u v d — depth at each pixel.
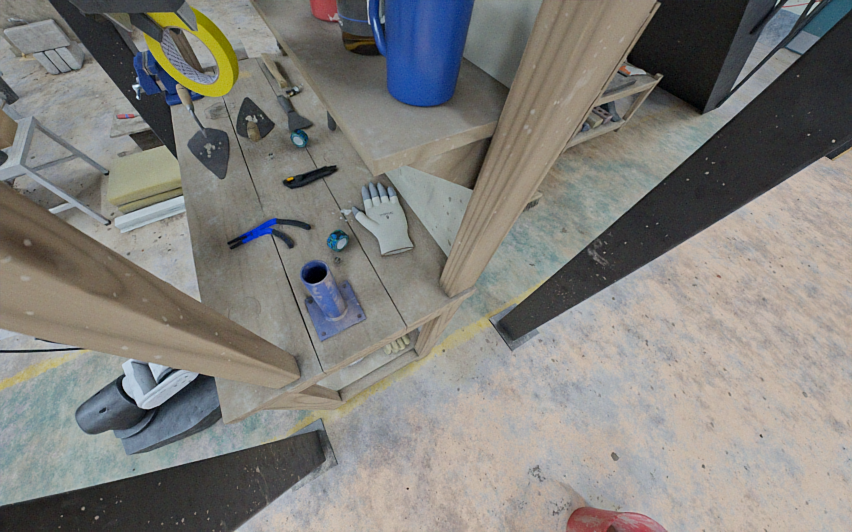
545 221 1.813
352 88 0.282
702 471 1.102
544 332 1.409
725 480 1.085
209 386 1.068
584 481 1.079
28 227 0.117
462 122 0.255
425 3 0.194
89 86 2.563
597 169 2.124
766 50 3.838
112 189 1.643
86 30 0.848
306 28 0.365
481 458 1.113
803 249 1.776
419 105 0.264
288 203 0.692
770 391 1.279
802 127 0.363
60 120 2.255
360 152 0.243
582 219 1.836
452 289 0.533
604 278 0.760
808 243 1.807
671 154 2.278
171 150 1.265
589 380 1.289
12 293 0.114
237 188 0.713
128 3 0.251
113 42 0.903
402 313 0.547
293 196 0.705
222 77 0.402
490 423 1.182
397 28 0.216
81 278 0.135
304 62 0.310
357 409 1.194
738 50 1.845
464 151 0.305
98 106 2.377
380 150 0.229
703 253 1.722
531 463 1.108
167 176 1.714
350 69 0.304
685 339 1.411
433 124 0.252
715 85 2.182
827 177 2.229
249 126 0.713
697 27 1.866
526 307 1.148
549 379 1.287
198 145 0.800
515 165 0.263
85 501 0.255
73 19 0.815
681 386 1.284
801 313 1.513
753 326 1.461
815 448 1.148
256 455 0.605
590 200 1.936
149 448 0.983
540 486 1.068
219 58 0.377
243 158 0.777
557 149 0.275
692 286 1.586
